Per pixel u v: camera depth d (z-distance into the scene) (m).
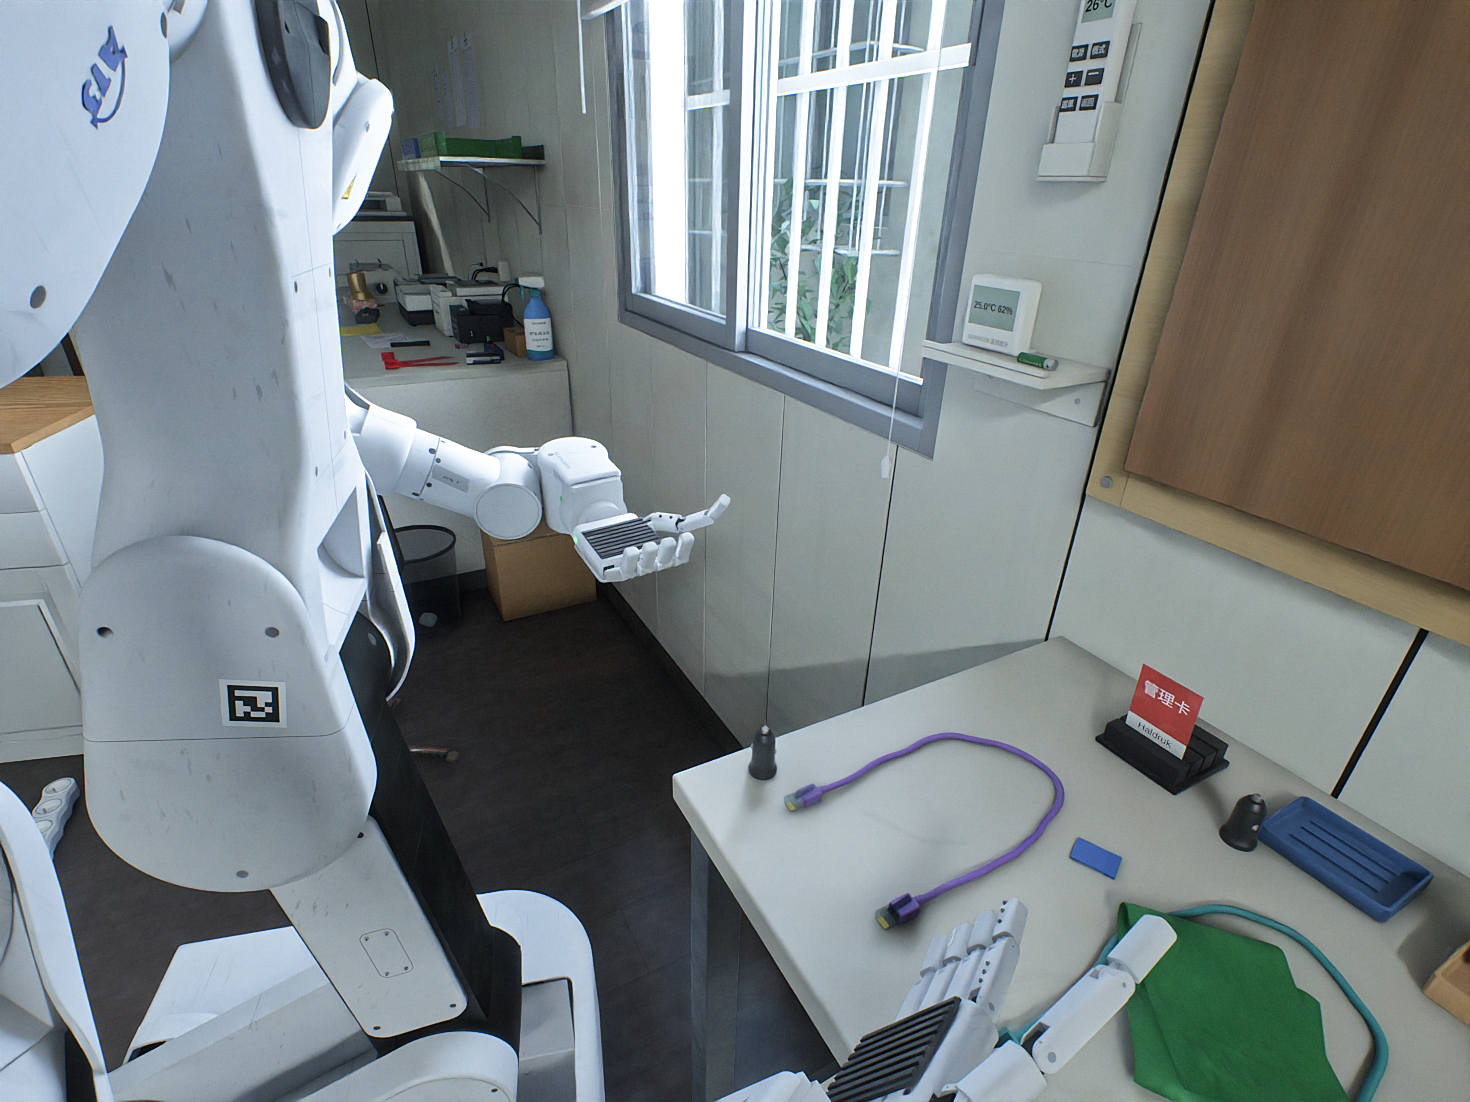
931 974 0.431
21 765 1.747
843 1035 0.440
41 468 1.529
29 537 1.537
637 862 1.538
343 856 0.565
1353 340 0.513
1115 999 0.308
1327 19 0.490
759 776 0.626
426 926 0.620
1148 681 0.637
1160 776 0.631
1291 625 0.632
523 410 2.353
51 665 1.667
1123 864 0.557
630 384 1.922
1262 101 0.531
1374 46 0.472
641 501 2.030
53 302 0.217
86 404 1.708
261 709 0.434
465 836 1.588
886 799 0.611
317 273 0.441
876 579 1.145
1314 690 0.627
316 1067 0.837
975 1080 0.295
